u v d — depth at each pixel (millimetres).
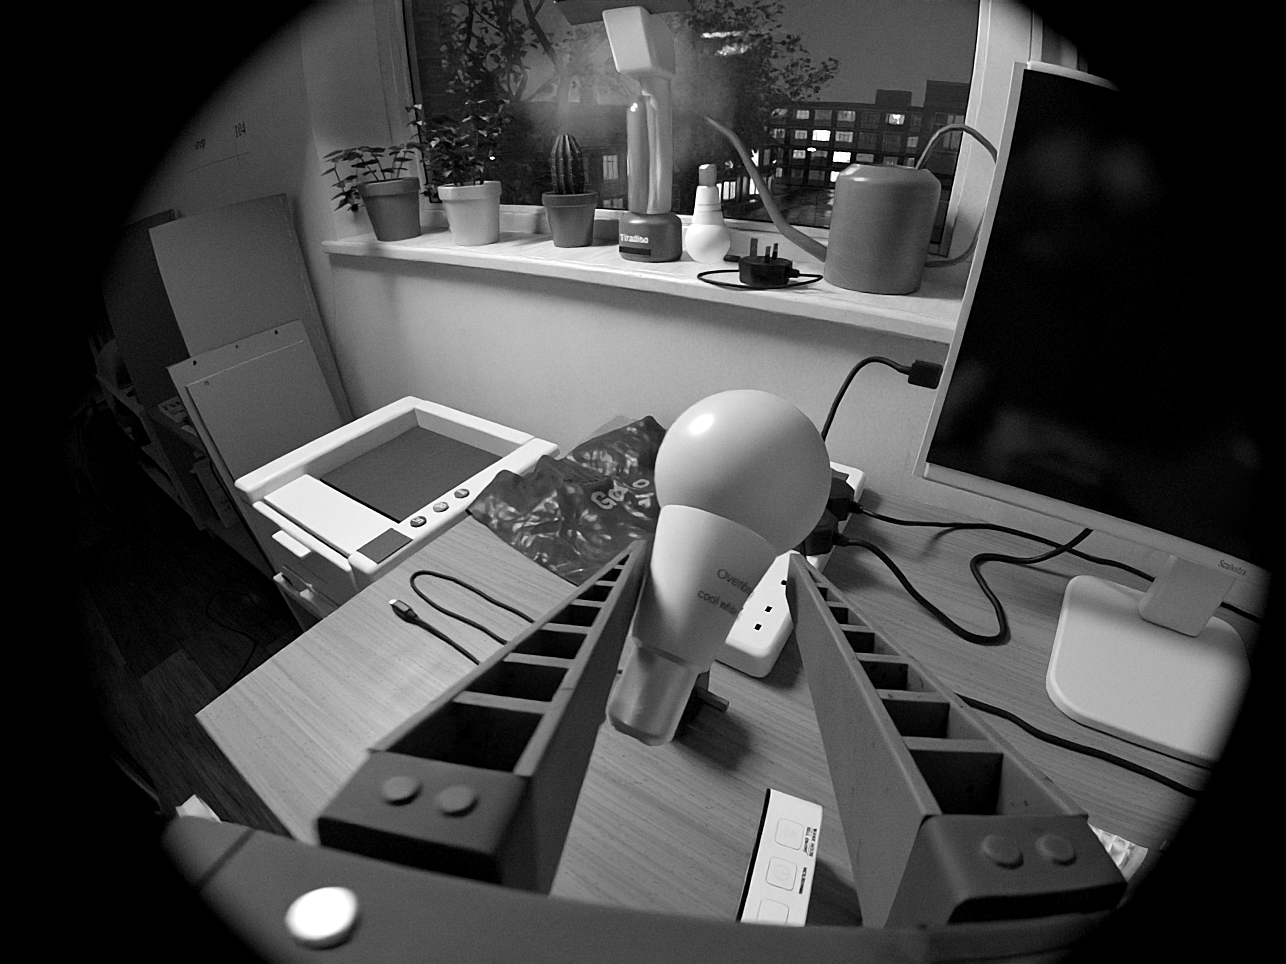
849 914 279
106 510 1814
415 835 54
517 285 791
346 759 353
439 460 830
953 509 616
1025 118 289
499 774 64
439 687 406
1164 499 352
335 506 704
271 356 996
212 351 912
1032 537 548
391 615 466
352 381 1203
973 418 403
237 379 949
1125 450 353
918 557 530
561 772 80
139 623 1361
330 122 867
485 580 503
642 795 340
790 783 346
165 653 1283
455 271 844
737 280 624
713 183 633
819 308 561
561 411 882
